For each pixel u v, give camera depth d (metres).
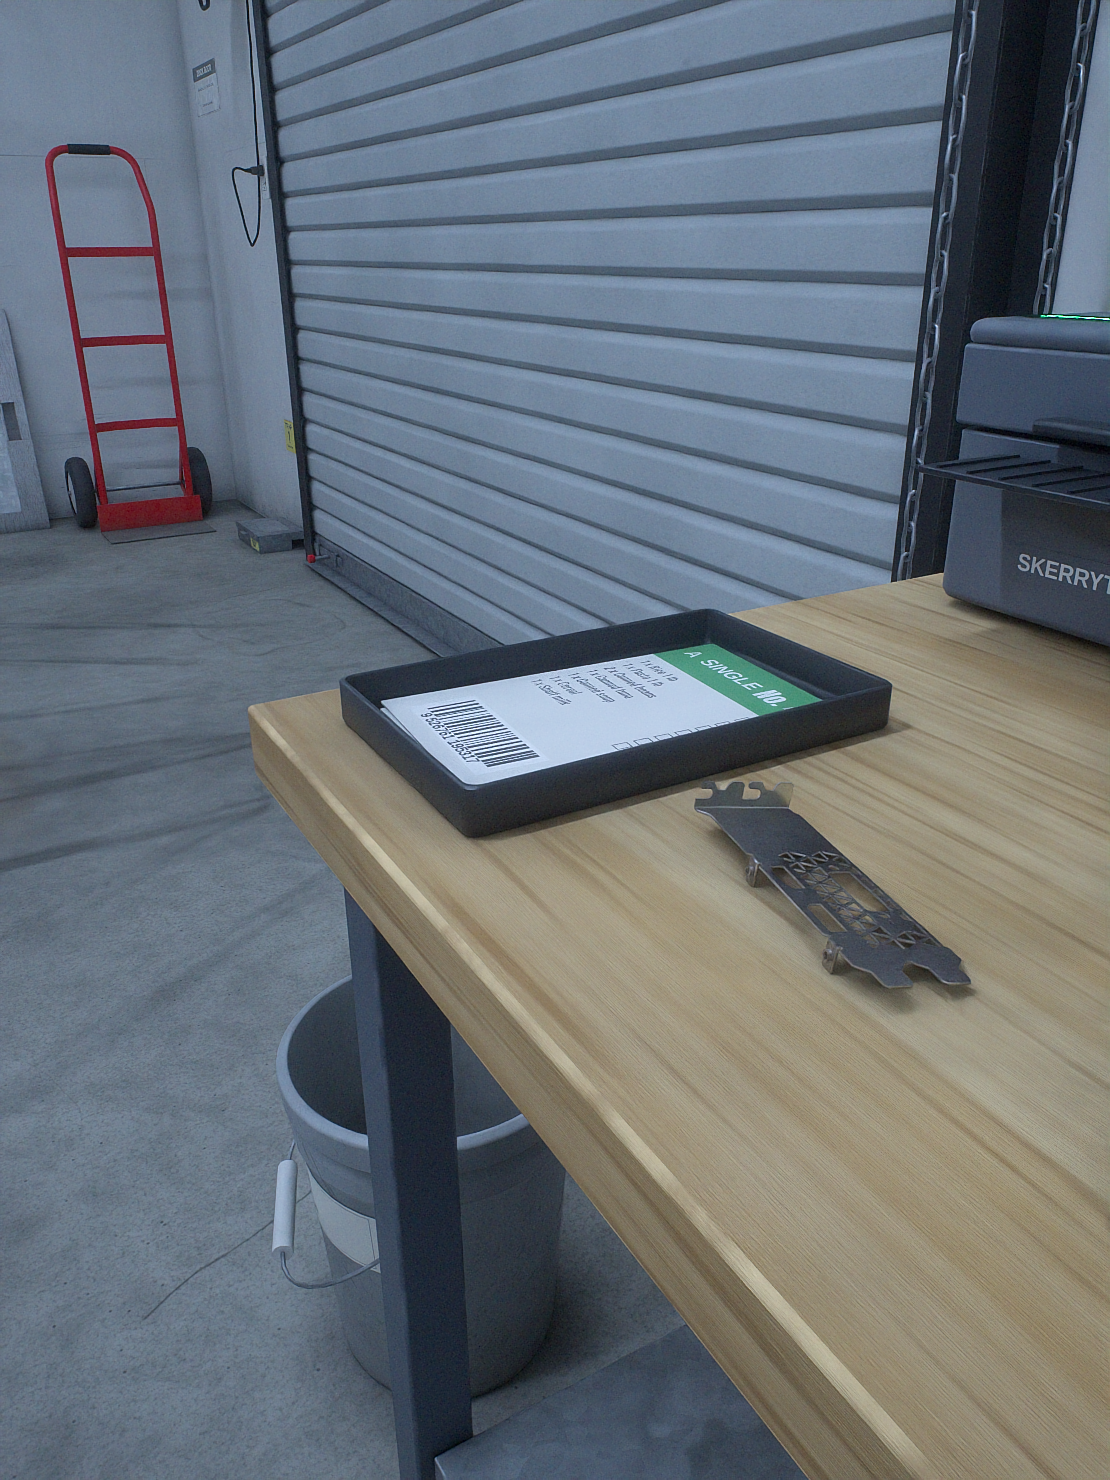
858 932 0.369
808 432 1.585
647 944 0.364
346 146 2.791
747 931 0.370
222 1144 1.298
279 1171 1.044
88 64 3.869
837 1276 0.247
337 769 0.487
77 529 4.137
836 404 1.528
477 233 2.292
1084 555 0.602
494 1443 0.722
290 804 0.519
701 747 0.468
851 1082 0.304
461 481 2.615
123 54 3.909
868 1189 0.269
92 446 3.969
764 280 1.617
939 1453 0.210
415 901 0.393
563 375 2.142
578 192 1.952
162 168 4.085
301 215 3.141
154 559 3.731
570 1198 1.221
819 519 1.601
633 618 2.080
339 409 3.195
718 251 1.671
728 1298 0.257
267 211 3.554
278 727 0.530
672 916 0.379
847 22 1.381
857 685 0.533
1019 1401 0.220
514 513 2.402
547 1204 0.962
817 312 1.523
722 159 1.622
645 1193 0.282
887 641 0.637
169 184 4.113
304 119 3.006
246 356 4.077
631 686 0.553
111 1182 1.247
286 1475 0.948
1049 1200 0.266
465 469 2.567
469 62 2.182
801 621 0.672
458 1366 0.700
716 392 1.742
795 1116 0.292
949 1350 0.230
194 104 3.996
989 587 0.660
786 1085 0.303
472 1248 0.918
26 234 3.950
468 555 2.676
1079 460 0.593
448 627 2.831
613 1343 1.059
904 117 1.345
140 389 4.300
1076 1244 0.254
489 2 2.079
